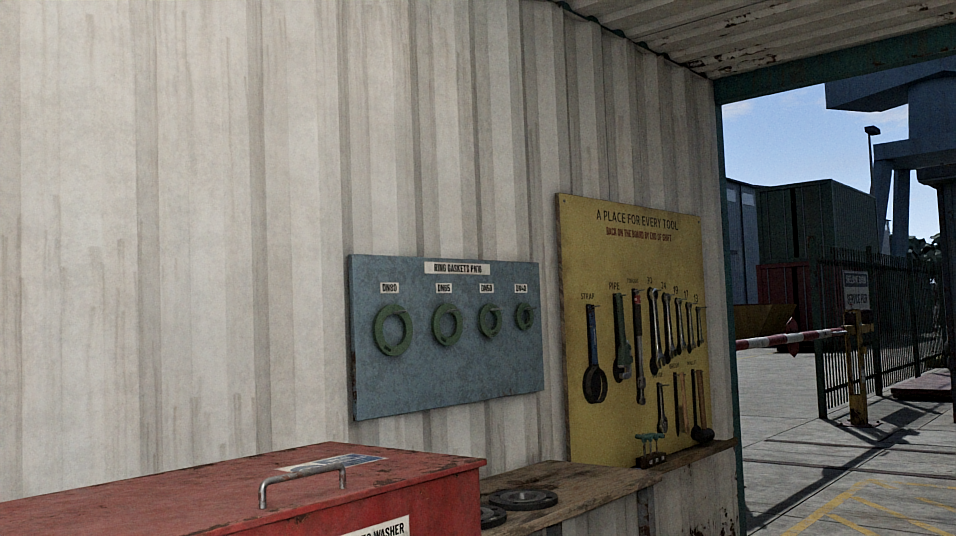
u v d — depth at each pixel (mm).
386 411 2114
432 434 2322
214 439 1759
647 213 3333
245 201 1848
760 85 3868
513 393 2544
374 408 2082
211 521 1140
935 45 3378
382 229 2207
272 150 1956
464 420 2397
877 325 10133
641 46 3450
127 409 1600
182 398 1728
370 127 2214
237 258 1821
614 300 3074
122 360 1599
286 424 1932
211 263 1783
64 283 1552
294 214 1988
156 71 1733
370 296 2099
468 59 2519
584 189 3059
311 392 1974
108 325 1583
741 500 3938
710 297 3884
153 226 1695
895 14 3226
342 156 2096
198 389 1753
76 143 1578
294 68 2015
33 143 1528
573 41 3077
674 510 3416
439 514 1459
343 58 2138
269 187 1941
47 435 1511
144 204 1670
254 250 1864
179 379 1726
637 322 3165
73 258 1562
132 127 1649
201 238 1778
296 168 1999
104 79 1611
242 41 1872
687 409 3393
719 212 3974
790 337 6284
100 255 1582
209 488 1375
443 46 2456
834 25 3361
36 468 1493
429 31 2434
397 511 1379
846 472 5599
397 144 2247
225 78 1829
